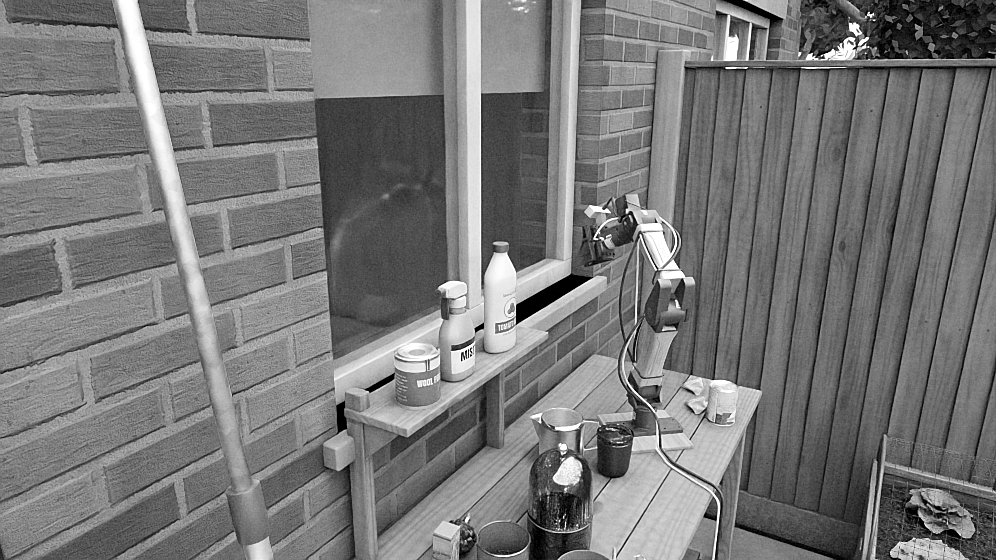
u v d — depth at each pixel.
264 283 1.051
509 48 1.932
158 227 0.884
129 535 0.915
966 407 2.254
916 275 2.241
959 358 2.234
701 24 2.891
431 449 1.541
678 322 1.616
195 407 0.976
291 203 1.074
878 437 2.423
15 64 0.717
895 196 2.215
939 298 2.222
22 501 0.789
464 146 1.633
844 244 2.323
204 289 0.795
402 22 1.520
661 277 1.577
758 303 2.522
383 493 1.406
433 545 1.239
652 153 2.552
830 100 2.237
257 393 1.072
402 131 2.875
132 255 0.860
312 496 1.219
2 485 0.768
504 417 1.835
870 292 2.320
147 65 0.740
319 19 1.311
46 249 0.771
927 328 2.259
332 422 1.236
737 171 2.441
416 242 2.984
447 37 1.583
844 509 2.551
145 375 0.900
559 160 2.139
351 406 1.224
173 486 0.964
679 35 2.653
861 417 2.430
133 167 0.844
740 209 2.471
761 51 4.576
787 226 2.402
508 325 1.471
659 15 2.420
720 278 2.576
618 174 2.305
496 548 1.300
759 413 2.619
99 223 0.818
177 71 0.875
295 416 1.152
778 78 2.301
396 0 1.492
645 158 2.522
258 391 1.073
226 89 0.941
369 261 3.157
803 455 2.571
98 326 0.836
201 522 1.015
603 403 1.960
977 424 2.254
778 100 2.318
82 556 0.862
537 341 1.558
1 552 0.775
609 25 2.050
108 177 0.819
